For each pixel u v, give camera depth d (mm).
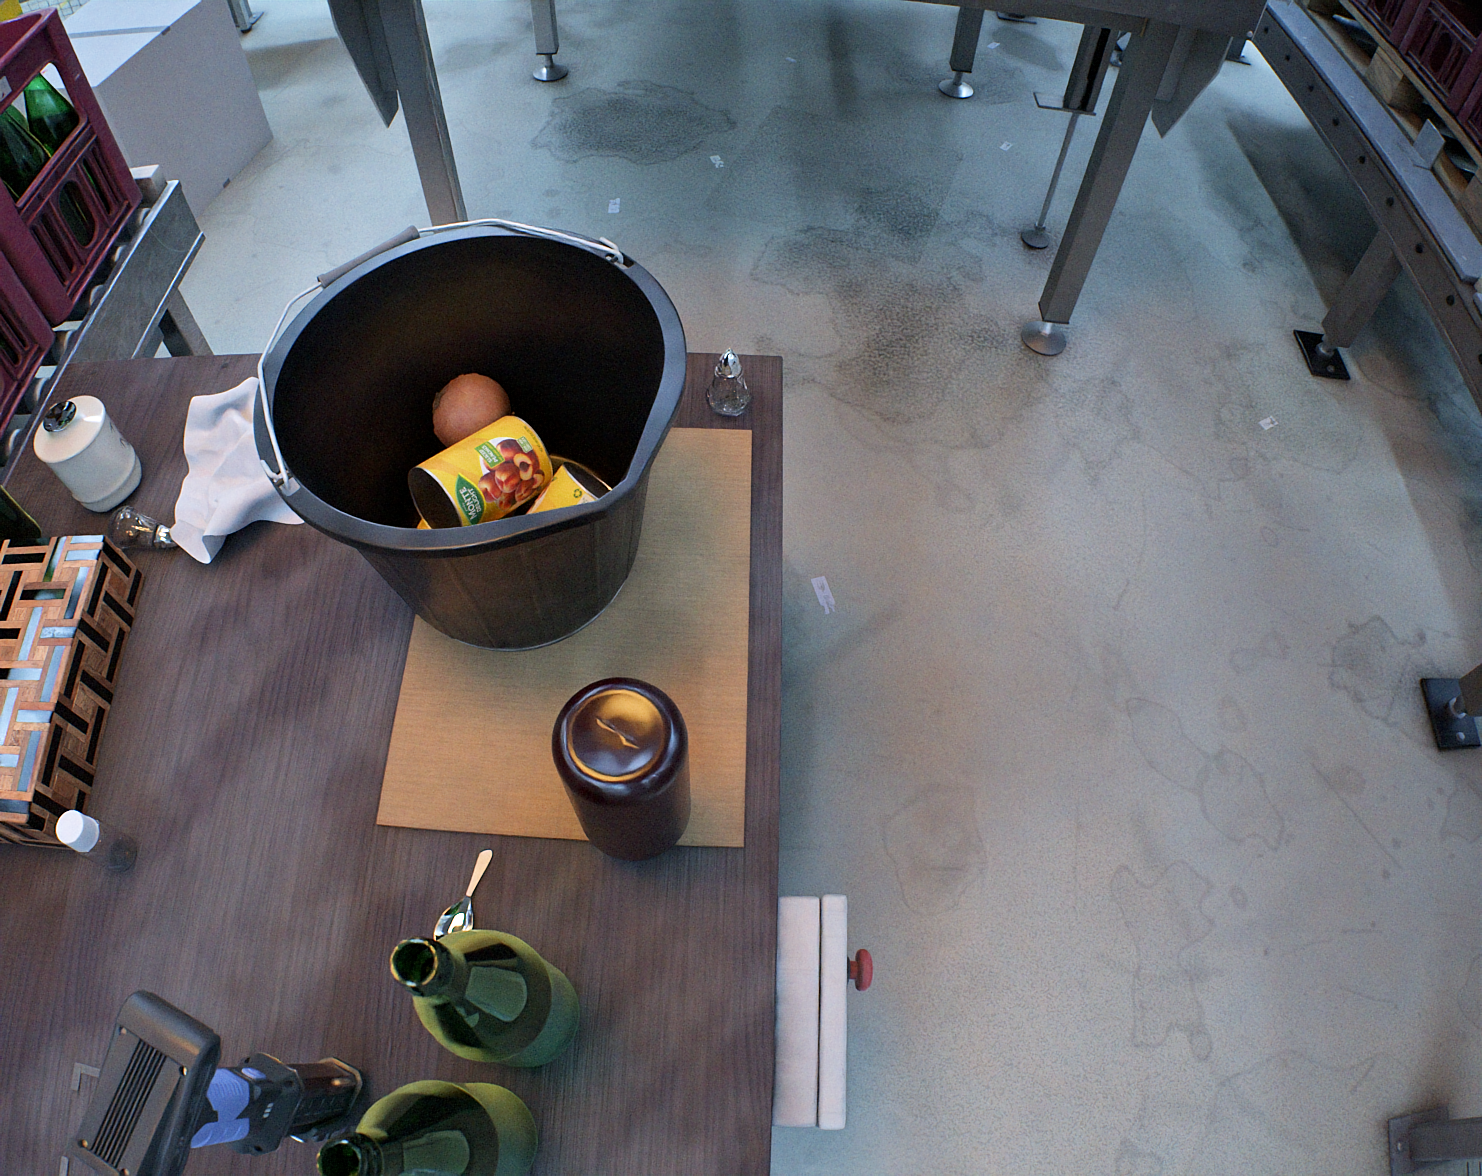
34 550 801
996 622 1600
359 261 726
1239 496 1750
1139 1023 1253
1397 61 1646
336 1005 685
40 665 738
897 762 1472
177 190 1255
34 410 1014
